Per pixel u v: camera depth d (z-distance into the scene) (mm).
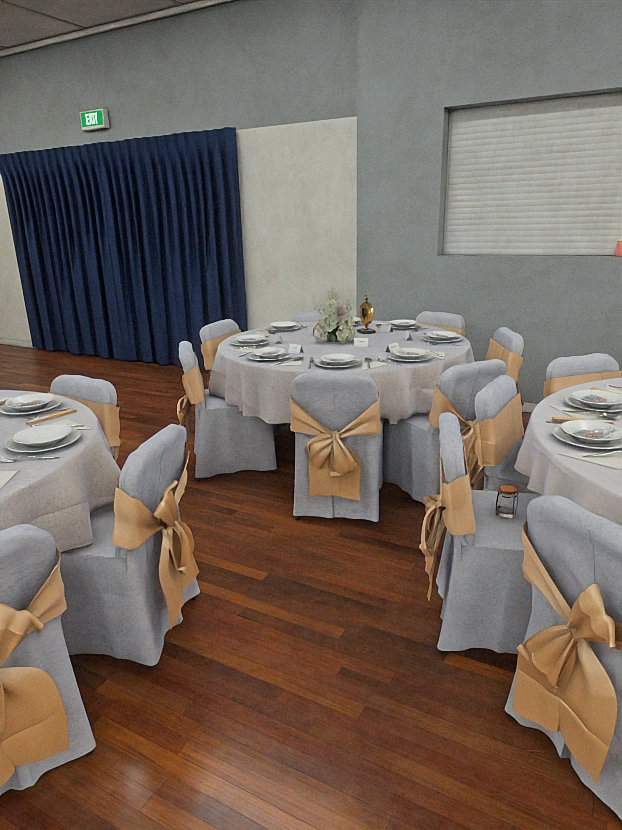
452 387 2809
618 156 3944
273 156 5092
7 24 5426
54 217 6536
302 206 5100
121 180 5826
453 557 2047
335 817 1521
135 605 1956
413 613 2294
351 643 2141
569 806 1534
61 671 1618
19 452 2036
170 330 6232
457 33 4046
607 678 1428
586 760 1485
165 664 2063
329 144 4820
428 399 3132
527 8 3811
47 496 1845
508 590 1945
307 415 2815
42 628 1440
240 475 3576
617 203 4024
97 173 5947
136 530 1861
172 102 5421
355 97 4606
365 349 3482
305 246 5201
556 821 1497
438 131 4293
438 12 4064
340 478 2866
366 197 4700
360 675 1990
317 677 1987
